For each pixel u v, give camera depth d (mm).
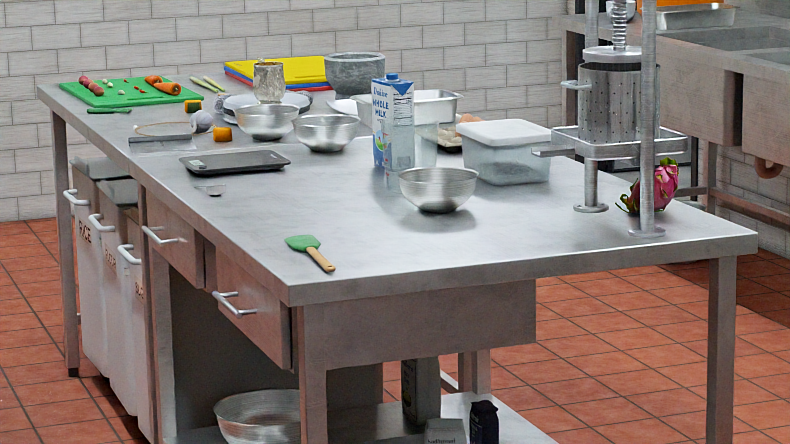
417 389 4341
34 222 7600
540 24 8273
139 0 7626
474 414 4086
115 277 4870
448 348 3322
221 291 3578
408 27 8059
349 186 3857
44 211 7669
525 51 8275
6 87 7511
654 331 5875
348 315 3242
